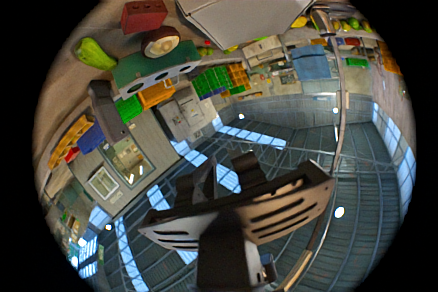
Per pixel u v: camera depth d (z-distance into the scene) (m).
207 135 9.640
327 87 4.169
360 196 1.611
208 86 3.399
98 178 1.870
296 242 2.144
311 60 0.366
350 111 3.778
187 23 0.171
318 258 1.287
